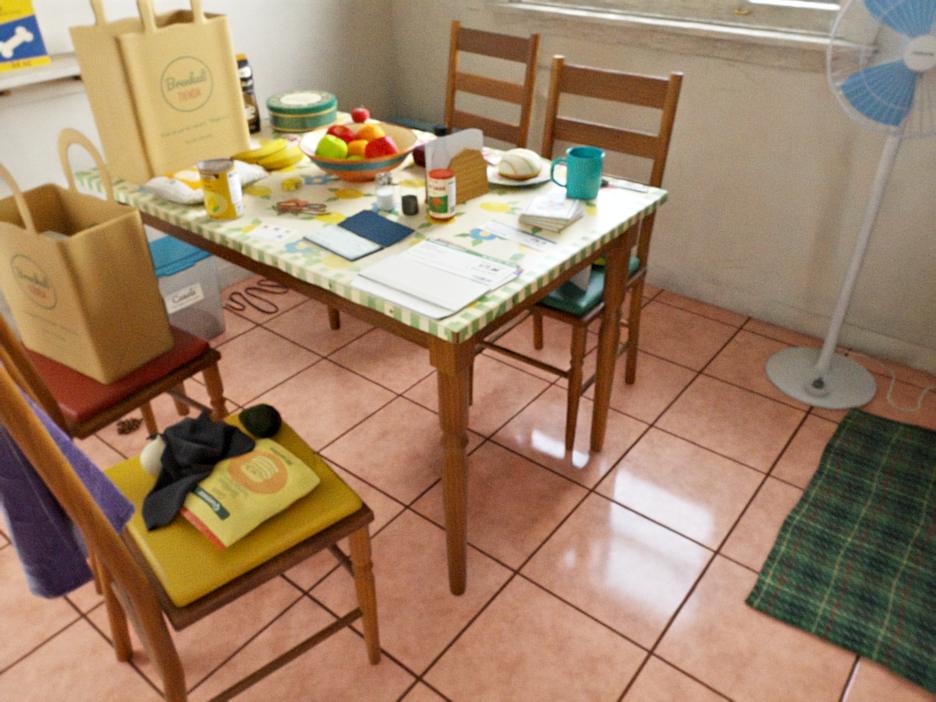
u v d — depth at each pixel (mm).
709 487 1947
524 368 2410
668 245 2763
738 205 2527
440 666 1519
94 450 2088
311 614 1627
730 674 1500
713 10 2332
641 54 2504
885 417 2185
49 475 887
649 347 2508
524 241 1454
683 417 2192
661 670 1508
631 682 1488
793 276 2517
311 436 2132
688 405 2240
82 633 1591
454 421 1371
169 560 1160
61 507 1068
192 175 1633
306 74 2851
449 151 1563
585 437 2119
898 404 2236
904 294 2321
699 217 2635
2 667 1525
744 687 1476
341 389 2321
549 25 2649
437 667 1517
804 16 2183
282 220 1551
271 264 1430
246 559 1164
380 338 2568
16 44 1953
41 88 2120
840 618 1597
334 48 2914
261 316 2699
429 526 1840
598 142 2023
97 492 1008
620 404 2247
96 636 1584
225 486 1232
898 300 2340
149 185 1622
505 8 2680
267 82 2726
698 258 2709
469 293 1265
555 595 1666
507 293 1282
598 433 2026
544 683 1486
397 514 1876
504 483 1965
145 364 1616
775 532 1815
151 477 1318
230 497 1209
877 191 1989
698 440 2104
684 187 2620
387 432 2144
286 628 1597
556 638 1572
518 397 2280
